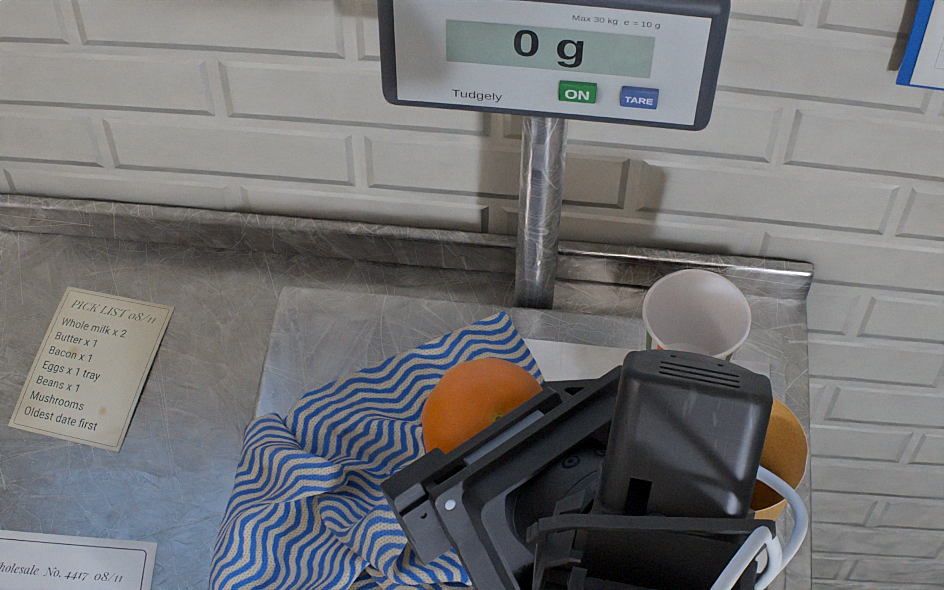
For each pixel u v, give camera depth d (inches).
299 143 45.37
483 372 26.01
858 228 45.61
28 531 42.76
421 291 48.24
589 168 44.83
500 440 24.22
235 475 44.07
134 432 44.94
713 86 35.10
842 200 44.60
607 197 45.87
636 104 35.55
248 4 40.57
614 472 19.86
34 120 45.71
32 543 42.48
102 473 44.04
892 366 51.78
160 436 44.87
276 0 40.34
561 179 39.60
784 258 47.35
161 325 47.31
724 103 41.74
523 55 34.80
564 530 19.08
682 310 41.03
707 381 19.67
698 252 47.32
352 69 42.37
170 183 47.71
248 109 44.29
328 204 47.74
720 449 19.46
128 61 43.00
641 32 33.74
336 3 40.22
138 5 40.98
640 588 18.52
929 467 57.48
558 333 42.72
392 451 39.70
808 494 43.65
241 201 48.11
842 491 59.79
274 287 48.33
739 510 19.68
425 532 24.26
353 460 39.18
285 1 40.34
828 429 55.81
